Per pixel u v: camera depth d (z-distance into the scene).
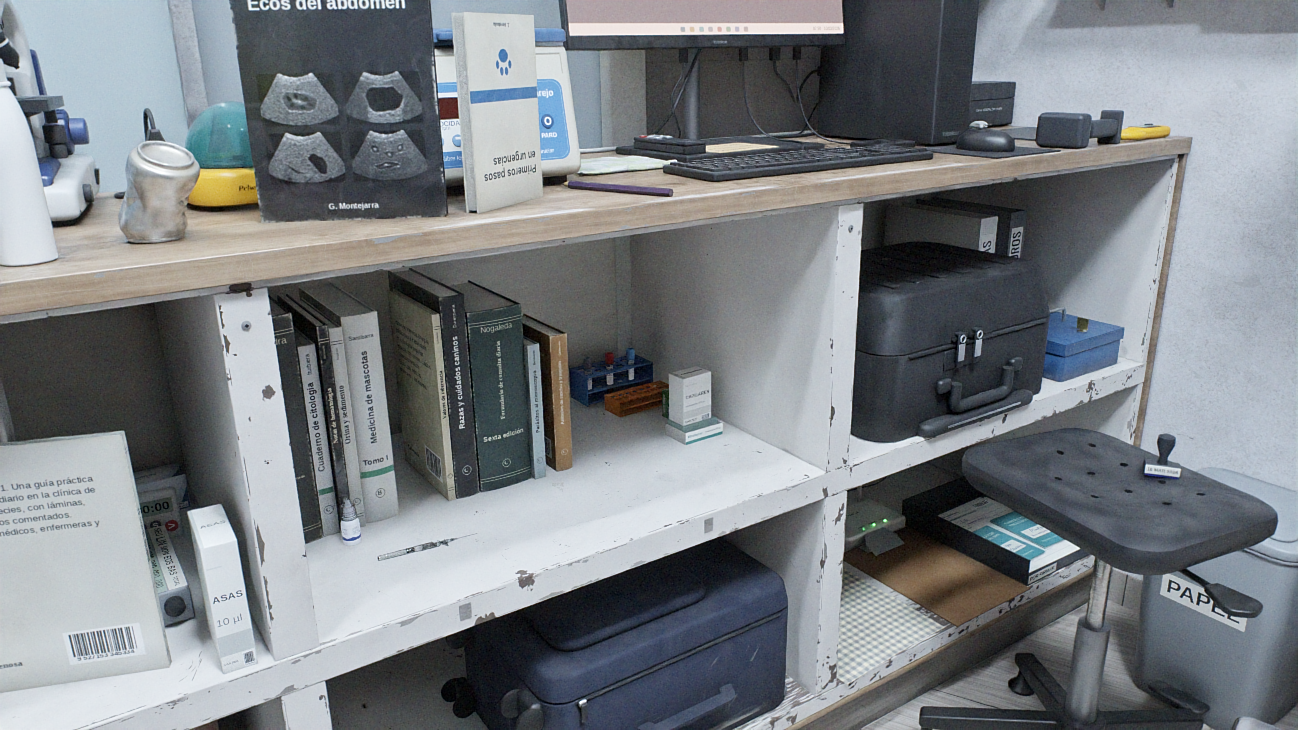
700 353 1.707
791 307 1.476
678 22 1.583
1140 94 1.895
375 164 1.051
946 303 1.585
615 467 1.512
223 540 0.989
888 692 1.789
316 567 1.232
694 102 1.721
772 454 1.550
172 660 1.047
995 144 1.590
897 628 1.799
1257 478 1.847
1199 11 1.775
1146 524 1.298
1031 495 1.406
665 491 1.427
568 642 1.364
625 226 1.137
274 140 1.031
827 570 1.545
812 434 1.492
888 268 1.720
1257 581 1.618
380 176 1.055
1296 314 1.735
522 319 1.533
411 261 1.014
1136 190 1.898
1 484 0.934
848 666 1.692
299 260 0.933
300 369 1.232
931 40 1.667
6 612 0.974
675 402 1.601
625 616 1.421
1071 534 1.338
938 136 1.713
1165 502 1.372
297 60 1.008
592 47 1.500
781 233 1.463
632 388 1.776
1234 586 1.653
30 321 1.309
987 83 2.046
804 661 1.622
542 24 1.656
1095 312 2.022
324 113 1.028
